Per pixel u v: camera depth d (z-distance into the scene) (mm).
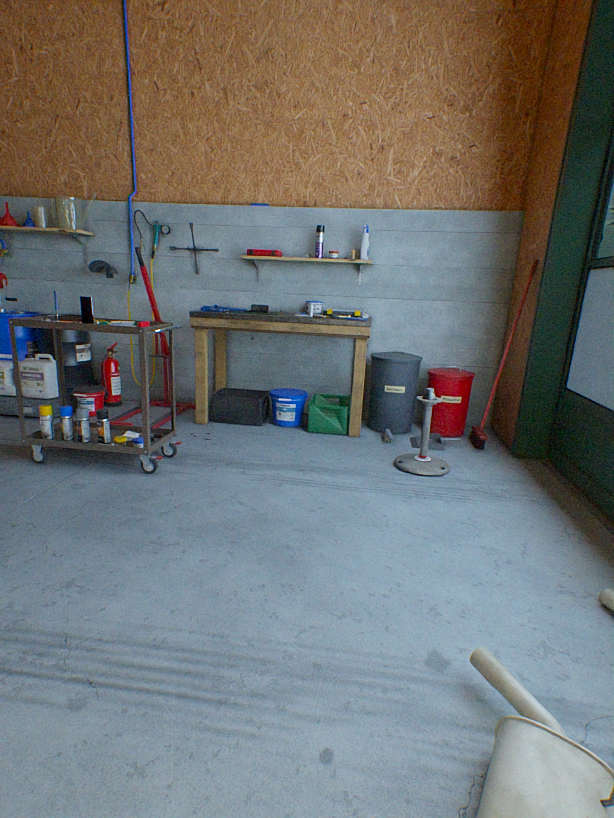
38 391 3609
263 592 1707
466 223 3595
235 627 1530
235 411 3700
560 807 924
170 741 1154
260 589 1723
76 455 2932
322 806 1029
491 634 1558
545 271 2989
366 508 2395
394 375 3530
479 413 3917
